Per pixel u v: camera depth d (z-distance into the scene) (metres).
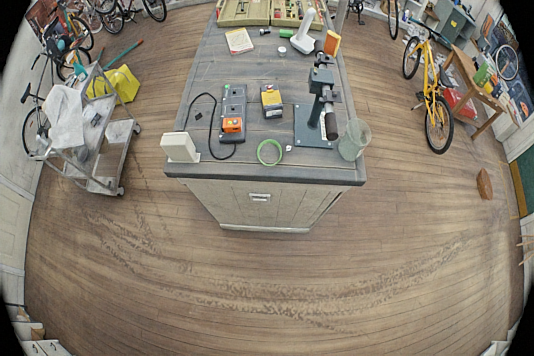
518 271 1.054
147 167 1.579
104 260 1.310
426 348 1.049
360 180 0.585
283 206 0.913
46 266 1.218
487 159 1.634
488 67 0.849
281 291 1.283
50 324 1.008
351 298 1.251
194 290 1.278
